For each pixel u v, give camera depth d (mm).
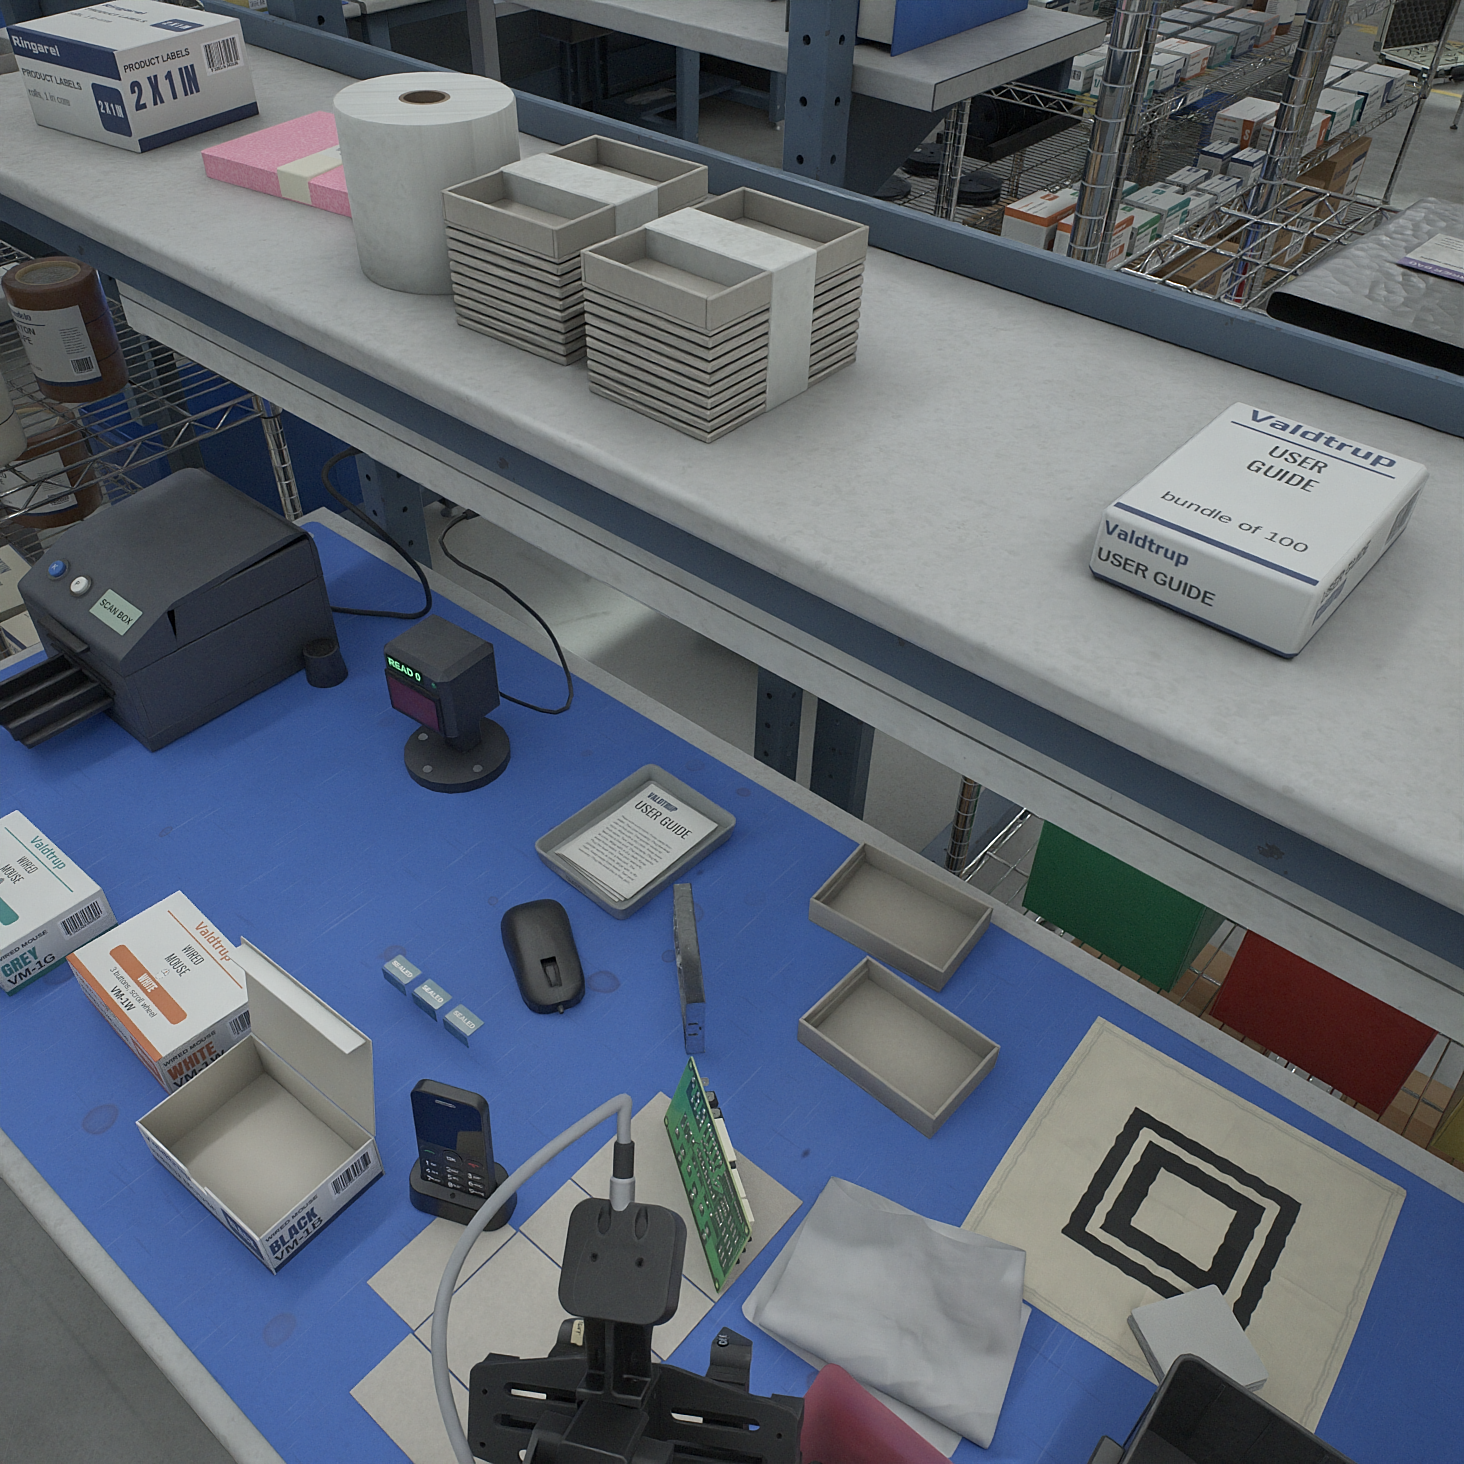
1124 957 1592
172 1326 912
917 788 2639
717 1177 938
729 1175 920
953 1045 1097
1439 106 6260
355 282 867
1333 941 587
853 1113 1051
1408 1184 1015
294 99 1161
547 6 1379
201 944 1095
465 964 1154
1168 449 722
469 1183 957
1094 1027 1118
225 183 1000
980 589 618
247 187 993
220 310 936
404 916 1194
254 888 1215
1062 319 848
